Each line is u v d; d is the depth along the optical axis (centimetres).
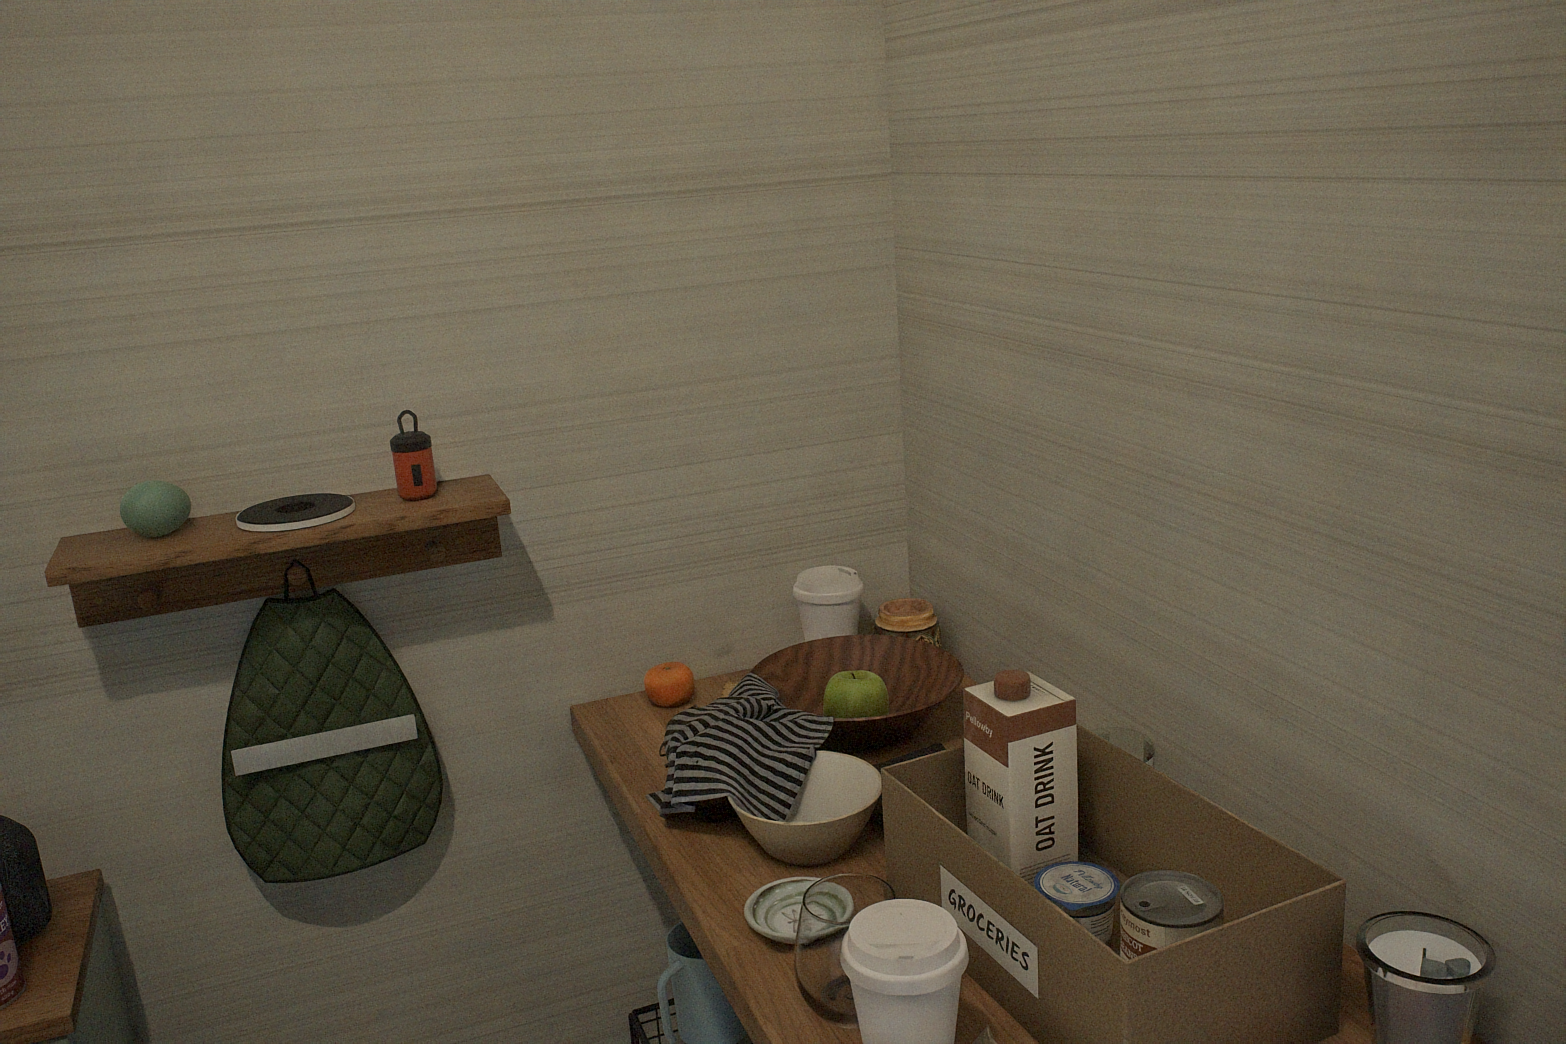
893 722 147.0
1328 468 106.8
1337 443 105.5
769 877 129.1
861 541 181.7
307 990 168.5
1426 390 96.4
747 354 169.7
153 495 140.8
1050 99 135.0
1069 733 116.5
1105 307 131.8
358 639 156.4
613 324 162.8
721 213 164.3
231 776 155.1
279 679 152.8
